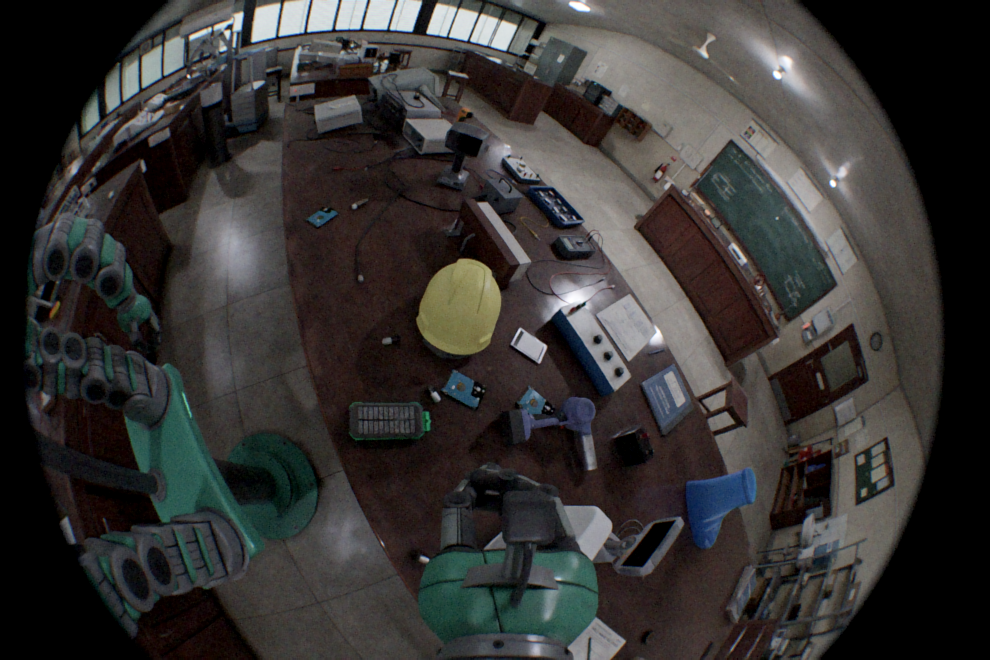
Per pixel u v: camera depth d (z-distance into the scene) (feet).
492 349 2.589
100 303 1.374
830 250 6.370
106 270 0.470
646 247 11.316
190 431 1.397
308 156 3.057
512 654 0.193
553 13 11.286
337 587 3.034
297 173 2.841
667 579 1.955
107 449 1.061
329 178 2.960
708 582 2.012
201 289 4.254
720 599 1.890
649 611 1.724
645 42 9.704
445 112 4.986
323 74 5.017
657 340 3.550
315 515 3.526
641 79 11.776
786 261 9.189
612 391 2.592
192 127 4.029
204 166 5.587
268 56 7.384
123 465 1.316
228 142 6.440
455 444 2.090
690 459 2.804
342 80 5.204
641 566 1.255
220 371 3.857
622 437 2.488
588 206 11.011
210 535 0.957
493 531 1.851
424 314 2.249
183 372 3.465
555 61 14.635
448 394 2.243
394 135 3.893
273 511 2.964
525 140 12.709
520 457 2.203
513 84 12.332
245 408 3.817
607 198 12.375
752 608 3.551
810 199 6.544
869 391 4.673
